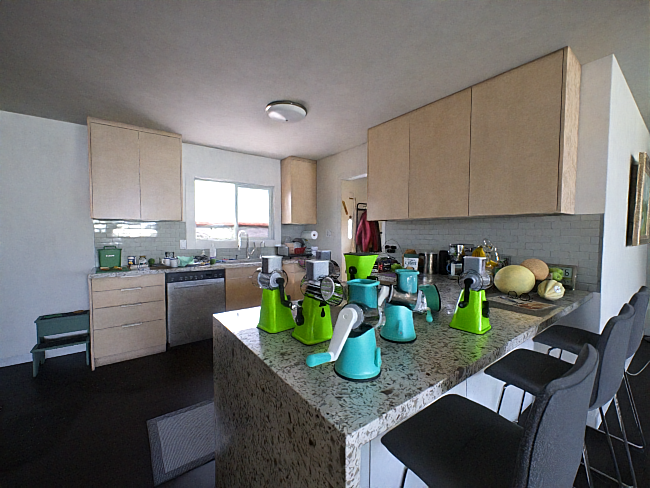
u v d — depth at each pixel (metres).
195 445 1.664
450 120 2.239
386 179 2.791
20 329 2.695
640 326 1.419
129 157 2.894
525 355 1.429
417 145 2.492
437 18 1.445
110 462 1.545
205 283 3.129
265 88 2.157
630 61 1.801
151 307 2.824
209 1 1.343
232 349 1.069
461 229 2.512
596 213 1.802
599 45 1.649
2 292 2.615
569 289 1.853
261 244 4.150
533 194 1.801
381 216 2.856
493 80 1.976
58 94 2.263
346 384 0.707
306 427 0.641
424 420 0.934
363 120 2.769
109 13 1.419
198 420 1.885
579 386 0.570
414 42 1.628
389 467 1.098
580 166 1.859
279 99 2.335
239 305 3.376
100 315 2.581
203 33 1.560
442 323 1.183
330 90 2.184
